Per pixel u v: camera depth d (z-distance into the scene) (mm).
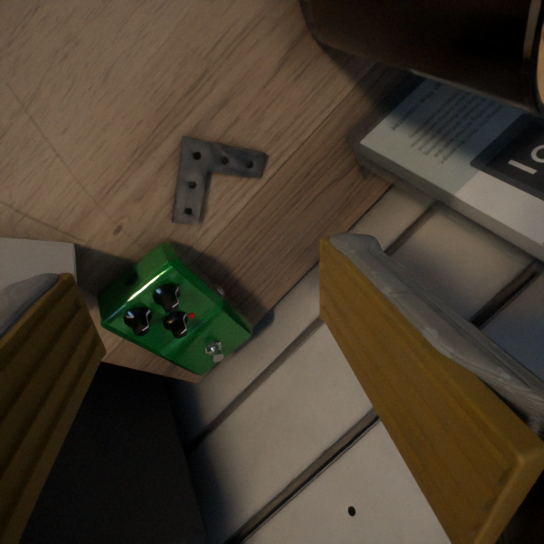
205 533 257
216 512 293
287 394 303
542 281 226
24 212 182
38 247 187
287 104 220
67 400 62
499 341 226
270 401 310
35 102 157
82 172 184
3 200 174
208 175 223
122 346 274
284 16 188
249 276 299
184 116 193
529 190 190
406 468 225
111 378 311
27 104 156
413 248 293
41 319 58
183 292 229
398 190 330
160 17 161
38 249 185
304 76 214
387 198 333
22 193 176
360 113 253
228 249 269
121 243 221
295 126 233
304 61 209
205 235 250
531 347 214
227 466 306
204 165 213
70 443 231
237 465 301
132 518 223
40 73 152
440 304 50
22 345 52
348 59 222
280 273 317
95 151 182
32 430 51
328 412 274
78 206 194
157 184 209
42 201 183
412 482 220
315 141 248
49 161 174
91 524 201
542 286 225
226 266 279
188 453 340
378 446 241
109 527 208
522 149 201
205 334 261
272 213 269
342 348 72
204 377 373
